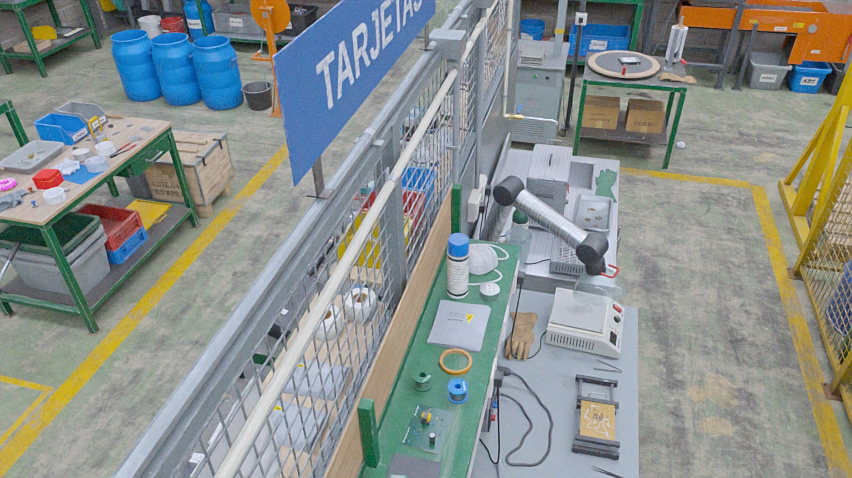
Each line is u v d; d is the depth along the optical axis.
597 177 3.289
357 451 1.409
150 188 4.541
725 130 5.527
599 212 3.055
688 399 3.192
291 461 1.436
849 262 3.495
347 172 1.225
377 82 1.356
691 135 5.467
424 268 1.828
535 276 2.699
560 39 4.900
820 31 5.742
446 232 2.087
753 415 3.105
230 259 4.207
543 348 2.419
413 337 1.793
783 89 6.192
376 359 1.461
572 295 2.508
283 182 4.990
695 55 6.721
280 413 1.515
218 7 7.884
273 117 5.946
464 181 2.463
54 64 7.197
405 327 1.698
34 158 3.689
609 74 4.727
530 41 5.269
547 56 4.985
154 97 6.310
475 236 2.760
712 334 3.553
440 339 1.793
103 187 4.991
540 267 2.735
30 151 3.744
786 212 4.499
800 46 5.859
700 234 4.311
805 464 2.882
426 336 1.821
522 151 3.569
